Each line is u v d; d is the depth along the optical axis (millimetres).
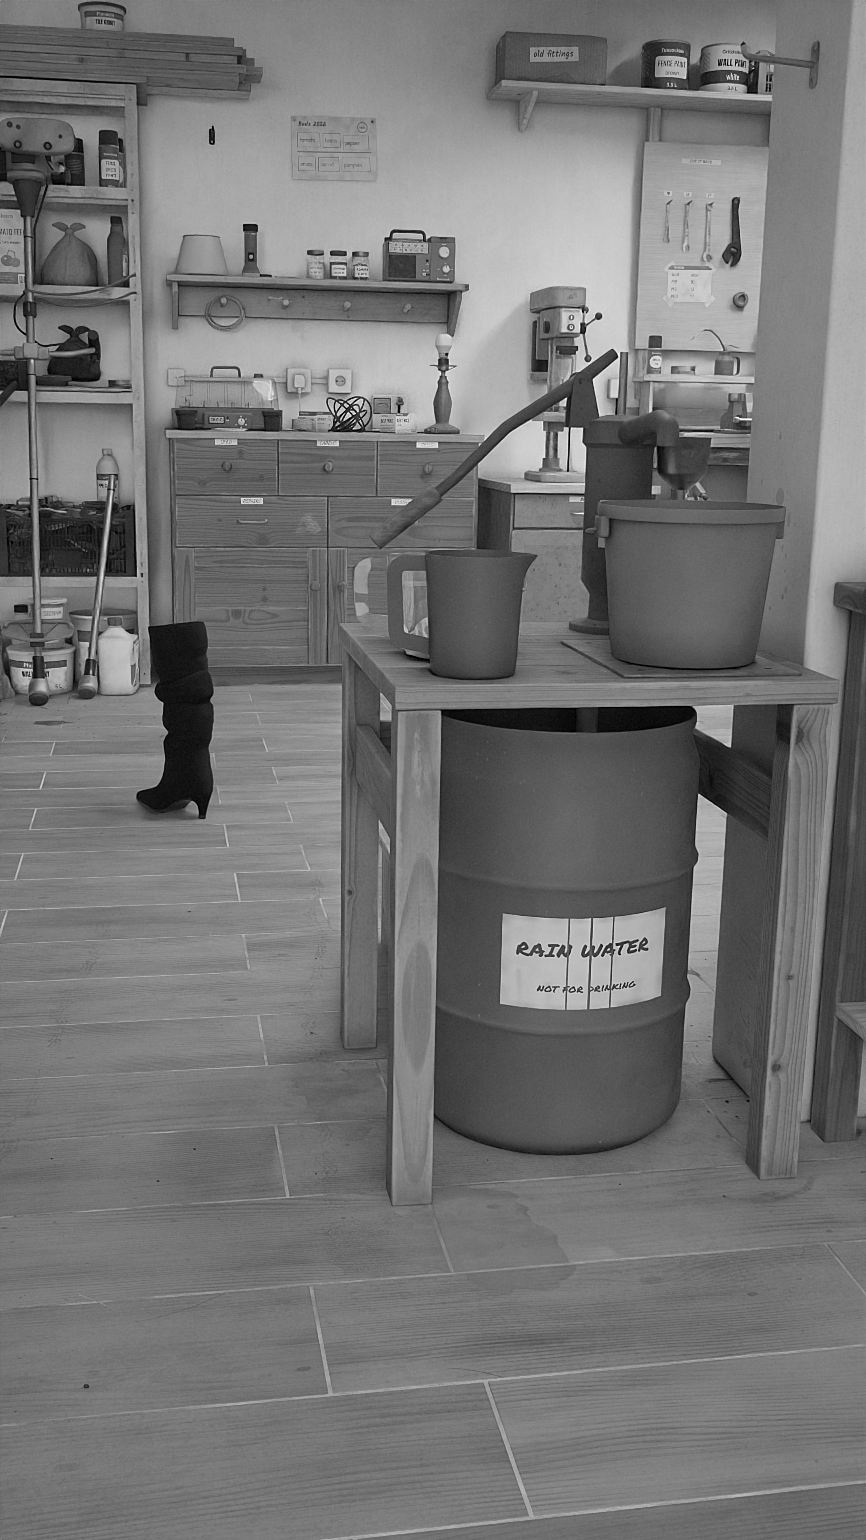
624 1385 1521
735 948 2205
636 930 1929
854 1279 1719
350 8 5353
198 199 5408
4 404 5450
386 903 2712
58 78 4876
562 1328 1614
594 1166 1967
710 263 5724
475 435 5310
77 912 2932
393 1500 1353
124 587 5666
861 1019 1939
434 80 5454
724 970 2250
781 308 1993
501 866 1905
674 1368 1549
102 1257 1735
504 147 5547
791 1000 1887
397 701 1711
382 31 5388
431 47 5428
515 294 5672
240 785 3963
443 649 1756
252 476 5214
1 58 4837
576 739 1856
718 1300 1671
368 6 5361
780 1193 1907
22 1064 2244
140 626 5314
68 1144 2001
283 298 5512
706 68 5455
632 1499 1360
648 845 1911
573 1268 1729
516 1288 1687
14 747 4365
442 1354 1566
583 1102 1959
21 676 5163
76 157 5208
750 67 5634
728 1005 2238
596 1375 1536
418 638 1788
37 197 4871
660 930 1955
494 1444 1430
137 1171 1933
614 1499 1360
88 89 4905
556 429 5551
